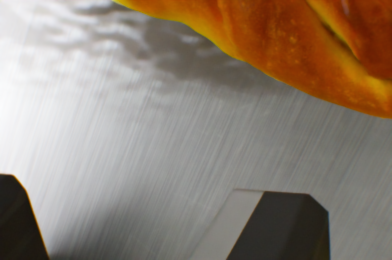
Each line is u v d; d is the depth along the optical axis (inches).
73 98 10.81
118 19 10.29
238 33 8.77
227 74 10.72
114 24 10.35
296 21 8.63
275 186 11.54
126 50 10.52
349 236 11.98
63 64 10.58
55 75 10.65
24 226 3.43
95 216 11.68
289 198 3.04
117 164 11.30
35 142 11.10
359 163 11.41
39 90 10.74
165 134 11.10
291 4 8.54
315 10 8.73
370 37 8.53
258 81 10.78
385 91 9.14
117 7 10.22
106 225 11.76
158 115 10.97
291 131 11.14
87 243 11.89
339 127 11.13
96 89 10.76
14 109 10.86
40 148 11.14
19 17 10.27
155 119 10.99
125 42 10.44
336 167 11.43
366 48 8.62
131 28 10.38
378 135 11.21
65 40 10.43
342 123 11.11
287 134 11.16
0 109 10.85
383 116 9.57
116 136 11.09
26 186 11.42
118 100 10.84
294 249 2.73
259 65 9.22
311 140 11.22
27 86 10.71
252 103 10.93
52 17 10.28
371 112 9.52
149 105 10.89
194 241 11.94
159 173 11.38
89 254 11.99
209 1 8.59
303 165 11.40
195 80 10.74
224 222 2.89
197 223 11.79
